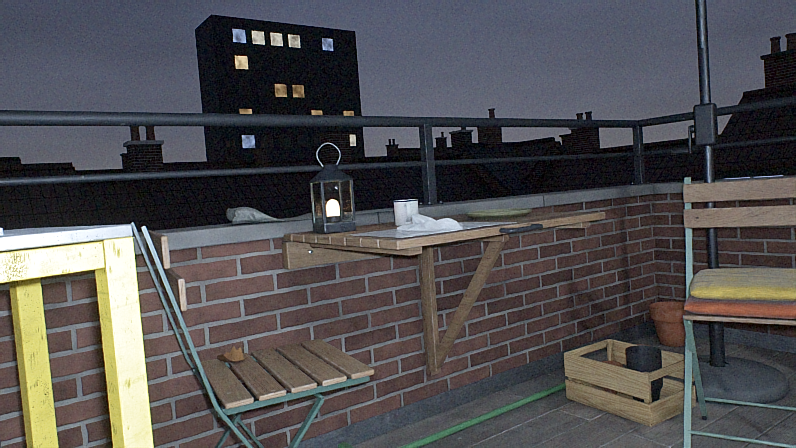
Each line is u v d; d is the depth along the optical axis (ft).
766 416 6.348
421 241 4.375
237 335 5.659
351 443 6.407
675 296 9.757
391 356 6.731
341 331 6.341
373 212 6.396
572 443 6.055
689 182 6.142
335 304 6.298
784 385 6.826
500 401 7.361
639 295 9.688
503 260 7.810
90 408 4.912
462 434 6.469
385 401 6.680
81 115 5.327
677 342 9.048
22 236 2.094
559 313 8.485
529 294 8.109
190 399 5.396
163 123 5.762
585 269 8.844
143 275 5.159
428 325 6.806
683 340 9.045
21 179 5.081
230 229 5.538
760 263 8.630
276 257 5.899
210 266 5.507
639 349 6.994
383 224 6.267
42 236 2.144
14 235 2.078
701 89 7.180
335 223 5.490
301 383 3.936
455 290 7.308
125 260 2.374
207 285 5.490
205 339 5.478
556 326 8.445
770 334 8.601
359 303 6.477
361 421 6.483
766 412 6.450
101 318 2.392
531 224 5.088
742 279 5.012
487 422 6.743
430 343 6.806
